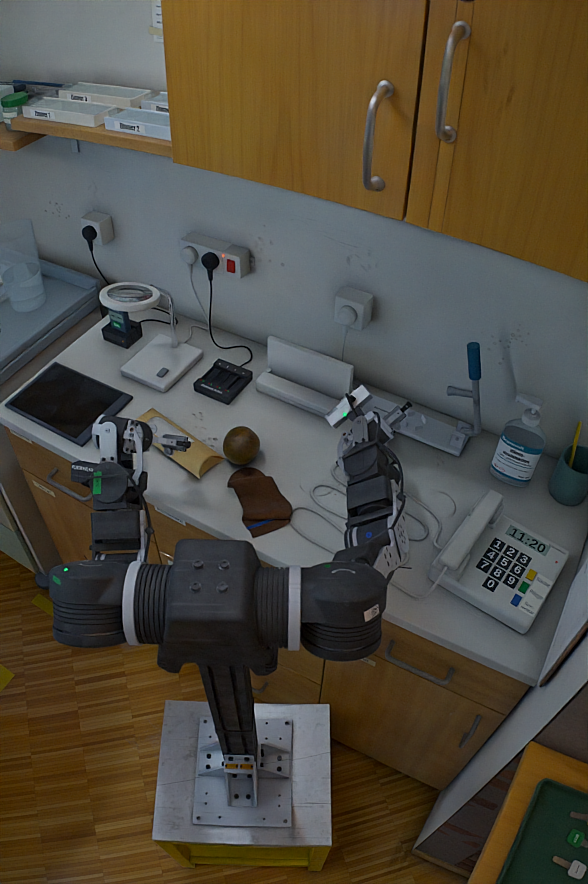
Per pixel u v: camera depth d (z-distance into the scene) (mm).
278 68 762
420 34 650
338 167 822
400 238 1188
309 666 1437
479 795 1065
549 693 873
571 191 688
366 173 762
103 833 1575
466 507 1241
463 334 1258
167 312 1632
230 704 950
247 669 936
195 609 706
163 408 1402
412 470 1302
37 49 1273
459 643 1047
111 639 745
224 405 1413
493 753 1112
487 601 1064
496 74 640
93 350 1532
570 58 587
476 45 628
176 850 1277
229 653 760
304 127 805
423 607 1094
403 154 765
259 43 748
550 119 644
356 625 742
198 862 1432
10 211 1705
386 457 1061
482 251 1120
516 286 1130
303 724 1366
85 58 1236
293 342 1507
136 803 1642
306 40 718
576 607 917
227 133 866
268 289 1437
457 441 1317
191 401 1419
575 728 761
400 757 1560
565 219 714
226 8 732
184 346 1512
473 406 1260
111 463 984
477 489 1272
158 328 1593
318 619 738
